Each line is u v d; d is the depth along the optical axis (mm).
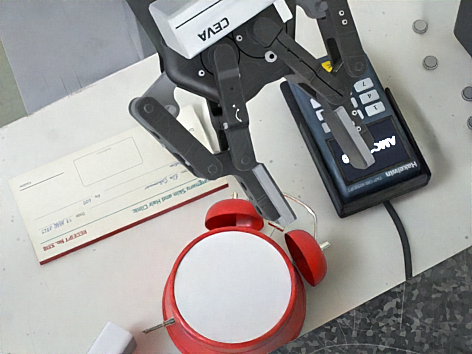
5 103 2073
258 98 1207
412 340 777
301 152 1182
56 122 1205
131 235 1155
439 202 1157
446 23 1233
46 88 2066
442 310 784
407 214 1153
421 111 1195
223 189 1170
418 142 1182
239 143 669
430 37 1227
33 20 2119
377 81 1168
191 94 1211
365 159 692
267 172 675
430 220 1150
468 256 798
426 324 781
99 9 2123
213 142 1190
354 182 1126
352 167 1132
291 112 1189
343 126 687
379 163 1132
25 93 2063
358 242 1144
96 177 1171
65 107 1211
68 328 1121
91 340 1116
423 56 1219
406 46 1224
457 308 784
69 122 1204
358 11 1242
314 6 685
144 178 1169
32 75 2076
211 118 691
